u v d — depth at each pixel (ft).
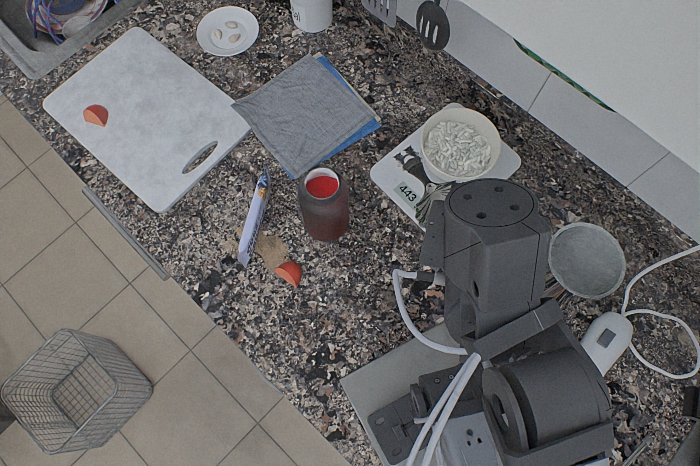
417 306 2.539
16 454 4.985
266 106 2.920
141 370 5.278
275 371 2.431
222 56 3.056
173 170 2.755
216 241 2.654
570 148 2.622
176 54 3.062
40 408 4.781
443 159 2.643
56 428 4.717
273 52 3.065
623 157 2.416
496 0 0.877
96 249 5.730
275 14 3.166
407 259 2.622
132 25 3.141
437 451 1.706
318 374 2.427
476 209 1.036
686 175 2.207
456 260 1.077
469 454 1.681
